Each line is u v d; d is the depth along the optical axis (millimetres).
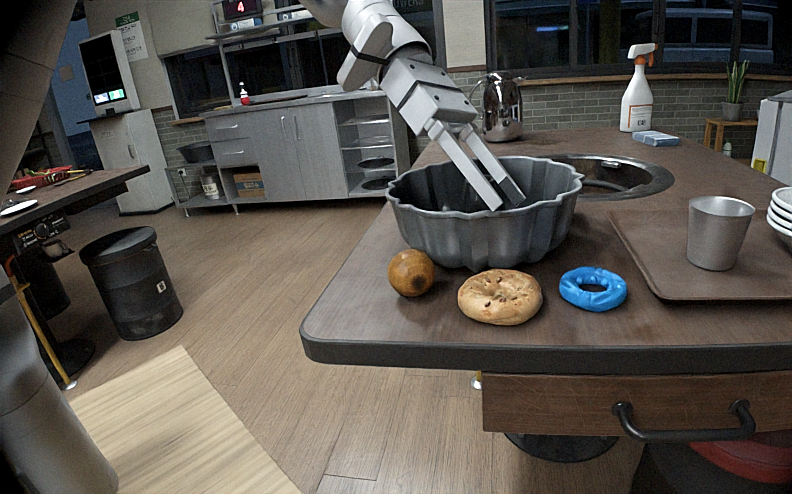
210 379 1440
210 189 3353
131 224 3432
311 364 1472
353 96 2675
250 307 1895
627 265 479
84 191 1396
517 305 387
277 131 2891
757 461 486
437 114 407
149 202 3639
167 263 2503
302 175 3010
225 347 1617
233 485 426
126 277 1603
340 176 2961
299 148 2920
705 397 356
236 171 3356
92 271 1574
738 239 411
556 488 939
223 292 2062
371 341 397
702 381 349
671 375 354
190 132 3642
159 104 3567
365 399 1286
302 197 3092
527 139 1259
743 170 782
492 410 407
